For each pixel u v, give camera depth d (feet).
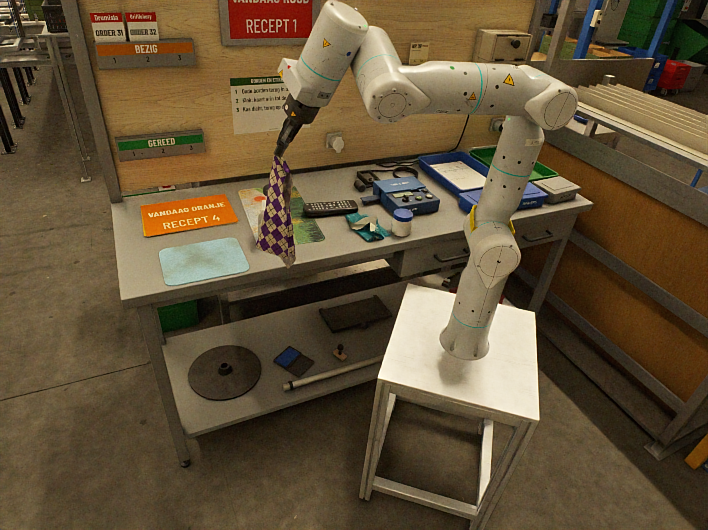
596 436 6.772
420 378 4.435
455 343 4.682
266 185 5.678
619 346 7.354
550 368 7.814
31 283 8.590
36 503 5.419
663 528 5.712
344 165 6.766
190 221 5.159
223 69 5.150
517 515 5.749
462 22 6.058
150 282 4.297
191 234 4.987
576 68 7.620
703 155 5.492
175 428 5.446
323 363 6.689
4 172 12.041
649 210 6.094
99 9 4.360
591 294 7.560
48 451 5.963
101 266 9.154
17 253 9.292
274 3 4.951
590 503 5.931
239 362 6.542
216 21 4.850
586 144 6.650
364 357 6.839
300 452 6.249
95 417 6.429
